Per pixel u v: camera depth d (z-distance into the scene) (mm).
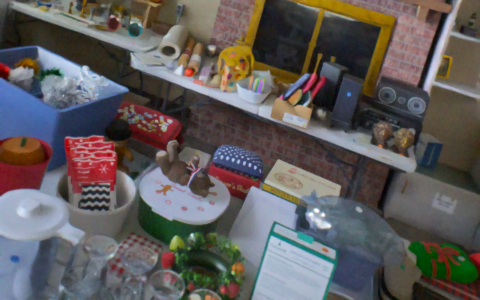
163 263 1144
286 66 3437
